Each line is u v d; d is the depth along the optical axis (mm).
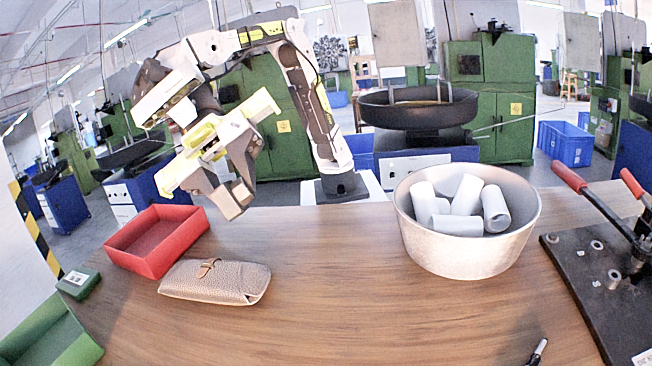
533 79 1857
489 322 226
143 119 246
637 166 1144
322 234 424
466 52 1904
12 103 6642
